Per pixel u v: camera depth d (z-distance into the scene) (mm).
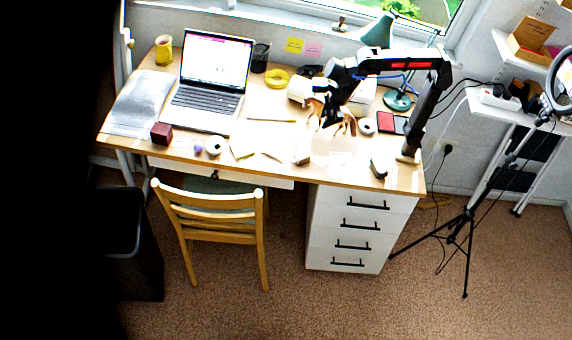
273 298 1412
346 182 1191
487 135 2127
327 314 1518
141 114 822
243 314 1275
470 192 2477
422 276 1934
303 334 1389
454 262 2101
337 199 1266
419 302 1821
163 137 820
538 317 2123
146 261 877
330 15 1421
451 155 2176
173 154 852
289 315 1408
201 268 1268
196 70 1005
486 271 2170
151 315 967
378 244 1559
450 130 2023
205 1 1082
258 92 1207
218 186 1137
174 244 1235
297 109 1267
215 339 1119
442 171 2263
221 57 1033
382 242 1554
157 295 988
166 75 942
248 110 1133
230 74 1082
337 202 1278
